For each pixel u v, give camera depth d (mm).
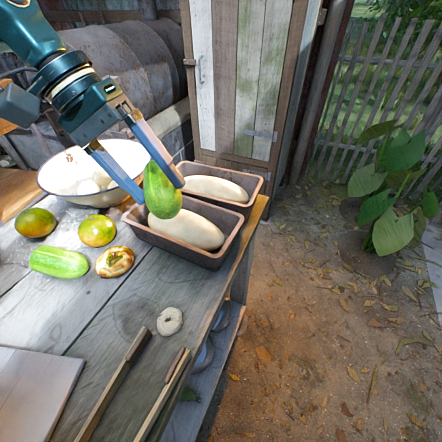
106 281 473
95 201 559
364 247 1497
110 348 383
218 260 445
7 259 518
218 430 934
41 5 2080
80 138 285
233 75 1184
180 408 738
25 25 217
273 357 1116
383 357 1106
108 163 319
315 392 1015
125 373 353
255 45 1061
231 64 1154
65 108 251
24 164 2330
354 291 1350
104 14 1841
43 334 401
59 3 1997
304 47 1161
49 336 398
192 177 615
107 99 248
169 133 1560
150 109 1423
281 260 1516
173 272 484
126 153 722
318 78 1511
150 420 296
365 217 1306
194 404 745
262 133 1318
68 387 336
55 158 647
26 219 520
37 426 306
